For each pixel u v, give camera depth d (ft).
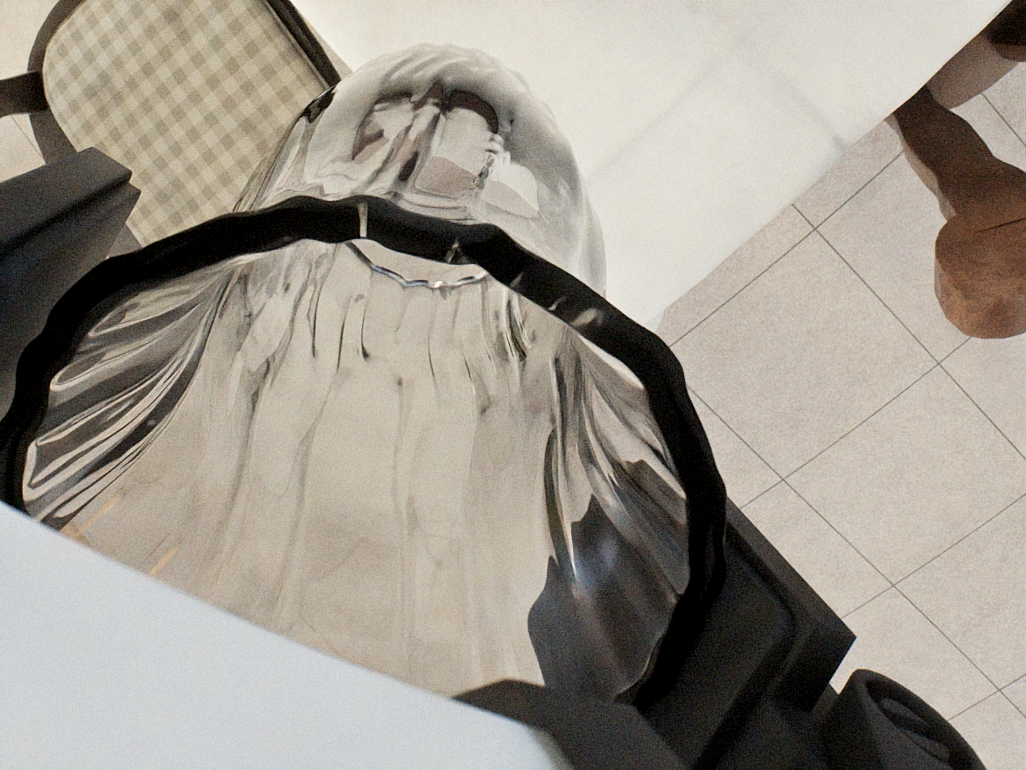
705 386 4.232
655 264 1.748
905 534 4.064
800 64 1.661
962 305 1.443
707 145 1.707
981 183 1.823
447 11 1.795
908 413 4.024
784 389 4.150
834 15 1.641
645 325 1.969
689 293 4.214
